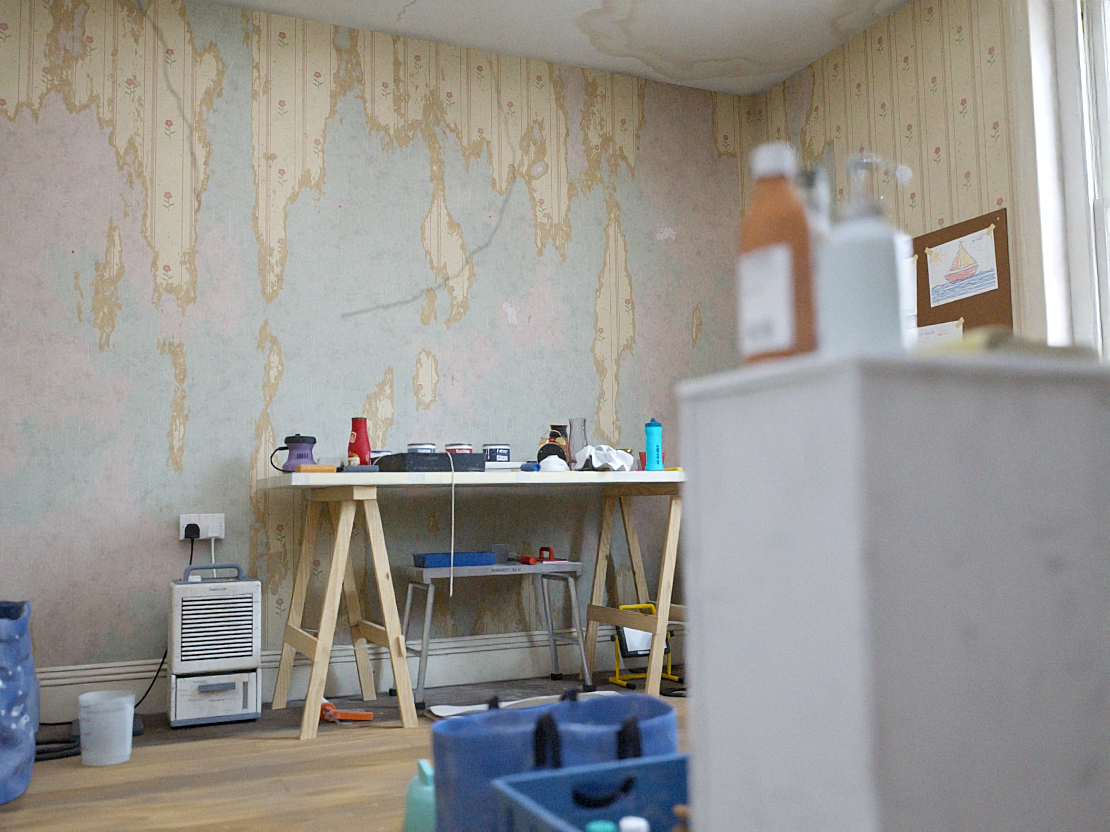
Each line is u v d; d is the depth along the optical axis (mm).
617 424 4345
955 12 3679
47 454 3443
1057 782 877
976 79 3585
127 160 3628
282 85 3879
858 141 4135
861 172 925
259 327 3767
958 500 858
